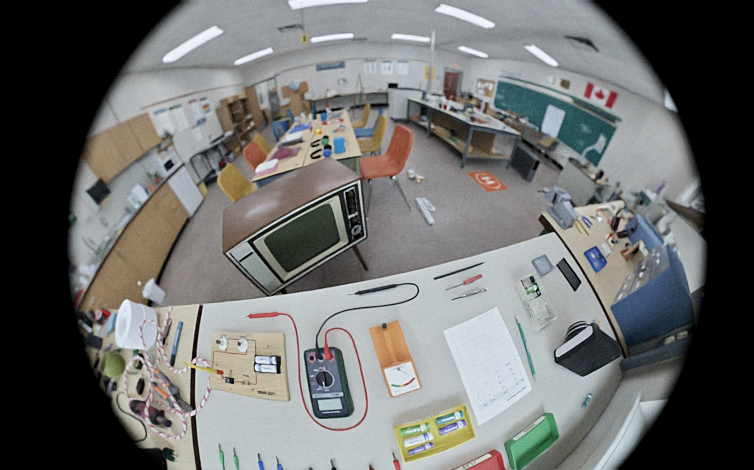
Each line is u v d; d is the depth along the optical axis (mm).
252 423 173
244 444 136
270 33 1562
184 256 1463
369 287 382
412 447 178
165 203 1317
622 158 1458
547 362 245
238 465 97
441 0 1010
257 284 760
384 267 1466
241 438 143
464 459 150
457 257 1526
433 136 3557
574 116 2277
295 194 740
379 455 169
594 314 287
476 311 343
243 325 305
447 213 1879
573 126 2451
